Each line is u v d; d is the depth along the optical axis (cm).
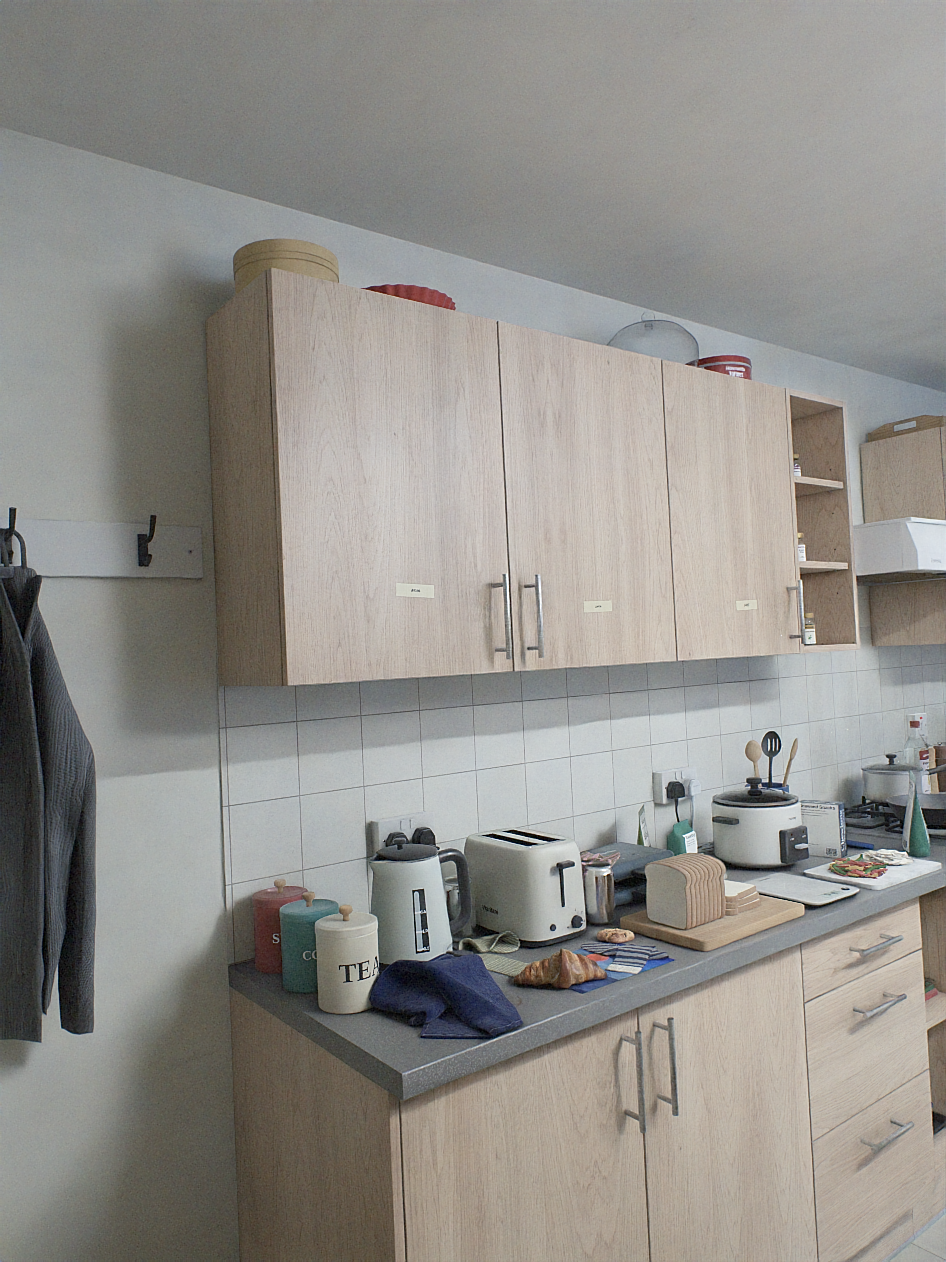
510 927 181.2
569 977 155.3
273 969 170.6
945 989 245.6
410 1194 131.9
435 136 169.1
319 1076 147.3
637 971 162.5
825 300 260.7
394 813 200.8
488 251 218.7
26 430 160.1
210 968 174.9
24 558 150.8
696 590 220.2
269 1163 163.3
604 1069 156.2
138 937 167.2
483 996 144.5
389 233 207.1
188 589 176.1
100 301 168.9
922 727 334.5
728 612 227.2
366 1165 135.9
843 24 143.3
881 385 337.7
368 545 165.3
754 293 253.0
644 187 191.6
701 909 180.2
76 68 145.4
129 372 171.4
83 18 134.4
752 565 234.1
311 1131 150.0
